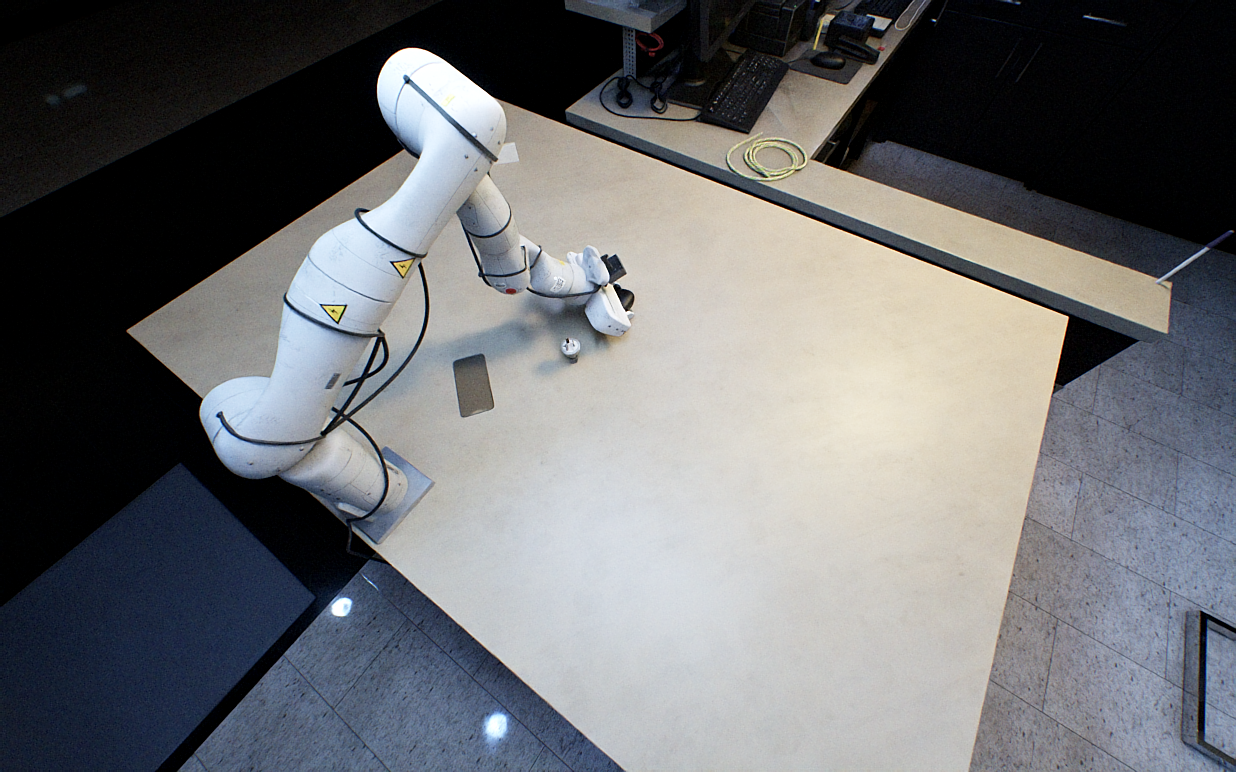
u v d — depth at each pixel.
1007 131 2.427
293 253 1.102
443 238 1.121
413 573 0.720
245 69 3.449
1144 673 1.383
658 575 0.712
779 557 0.723
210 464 1.787
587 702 0.629
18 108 3.208
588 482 0.792
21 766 1.307
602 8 1.344
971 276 1.095
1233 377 1.915
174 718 1.356
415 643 1.456
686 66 1.439
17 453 1.825
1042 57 2.151
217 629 1.480
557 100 3.145
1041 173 2.476
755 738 0.606
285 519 1.670
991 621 0.672
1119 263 2.264
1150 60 1.972
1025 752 1.291
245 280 1.058
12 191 2.714
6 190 2.720
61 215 2.592
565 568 0.720
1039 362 0.905
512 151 1.254
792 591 0.697
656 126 1.366
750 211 1.155
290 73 3.406
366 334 0.490
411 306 1.009
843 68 1.520
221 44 3.672
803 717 0.617
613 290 0.940
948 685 0.632
